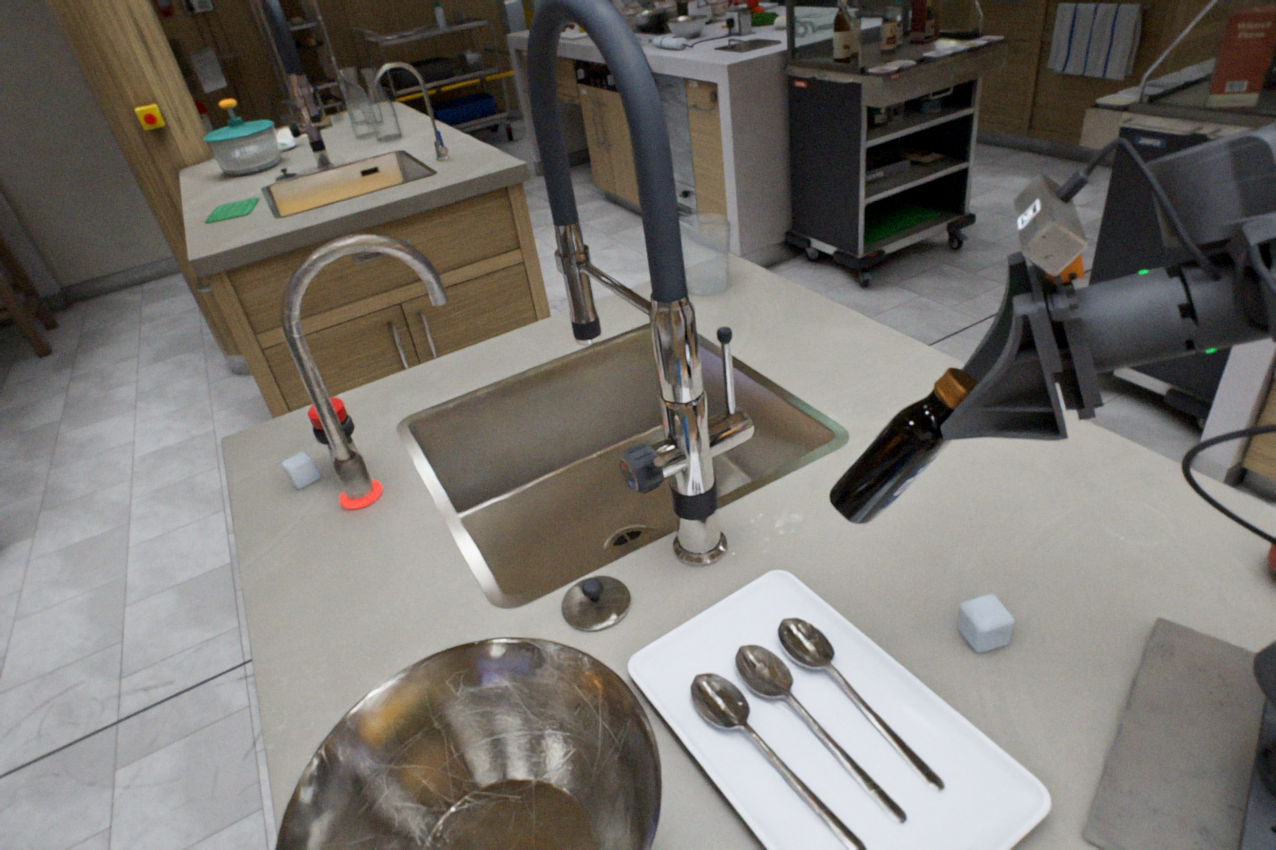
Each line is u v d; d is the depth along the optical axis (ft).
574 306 2.810
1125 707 1.986
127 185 14.409
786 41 10.621
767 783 1.933
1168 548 2.399
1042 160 13.836
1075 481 2.706
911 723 2.013
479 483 4.039
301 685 2.432
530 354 4.085
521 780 2.042
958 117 10.497
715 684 2.175
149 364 11.863
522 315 8.141
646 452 2.359
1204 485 2.602
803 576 2.521
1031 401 1.643
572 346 4.093
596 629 2.443
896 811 1.823
